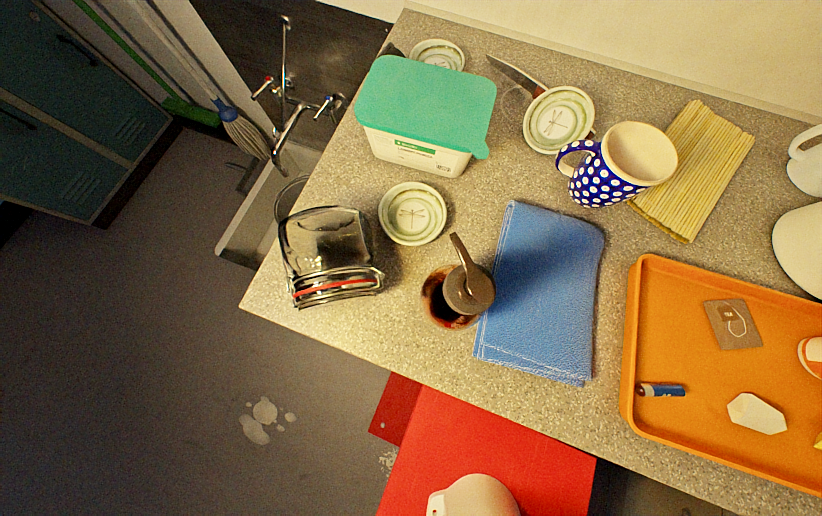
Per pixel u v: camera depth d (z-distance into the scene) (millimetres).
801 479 288
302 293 254
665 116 433
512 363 305
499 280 327
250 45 738
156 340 1164
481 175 395
